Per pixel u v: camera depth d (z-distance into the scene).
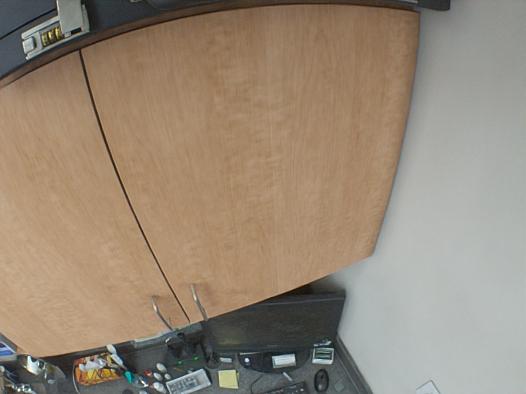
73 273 0.443
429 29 0.385
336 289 1.116
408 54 0.427
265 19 0.322
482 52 0.308
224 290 0.631
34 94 0.257
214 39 0.317
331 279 1.138
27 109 0.262
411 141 0.538
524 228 0.324
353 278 0.953
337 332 1.228
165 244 0.488
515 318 0.351
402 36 0.400
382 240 0.737
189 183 0.434
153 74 0.316
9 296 0.404
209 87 0.355
